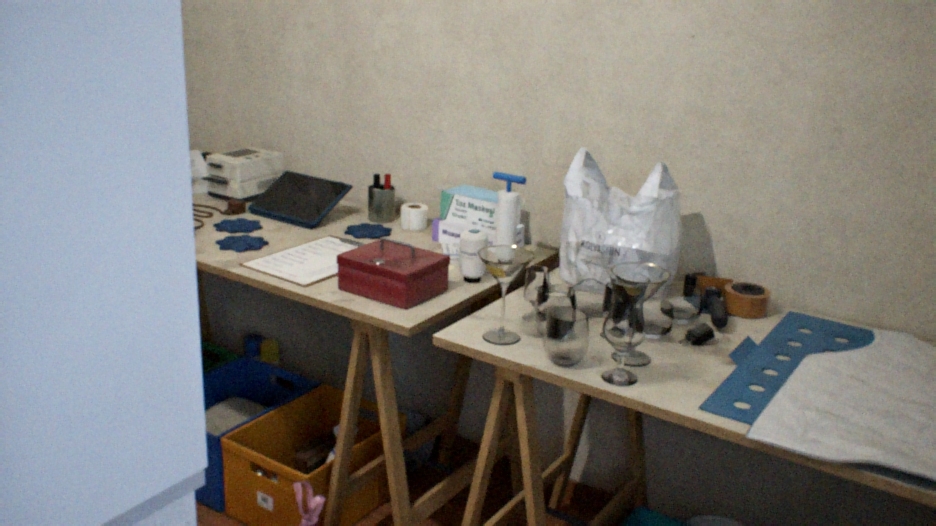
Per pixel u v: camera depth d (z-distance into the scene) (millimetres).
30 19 868
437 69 2584
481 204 2434
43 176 914
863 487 2209
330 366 3134
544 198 2497
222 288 3347
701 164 2229
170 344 1098
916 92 1930
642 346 1930
